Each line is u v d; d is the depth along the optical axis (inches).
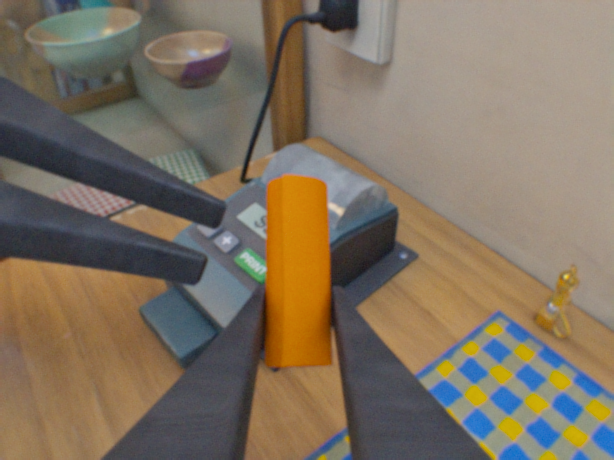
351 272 14.71
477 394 12.02
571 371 12.41
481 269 15.49
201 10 27.02
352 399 4.33
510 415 11.55
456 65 15.09
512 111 14.07
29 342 13.76
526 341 13.20
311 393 12.27
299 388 12.39
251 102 26.51
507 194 15.52
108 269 5.75
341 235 13.46
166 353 13.35
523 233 15.62
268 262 6.73
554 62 12.38
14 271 16.09
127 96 47.47
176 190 6.87
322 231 6.78
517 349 13.01
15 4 29.74
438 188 18.20
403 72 17.19
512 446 10.95
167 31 33.21
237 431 3.89
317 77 21.93
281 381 12.56
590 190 13.01
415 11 15.56
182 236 14.43
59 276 15.84
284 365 5.98
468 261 15.79
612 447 10.82
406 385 4.43
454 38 14.72
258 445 11.25
